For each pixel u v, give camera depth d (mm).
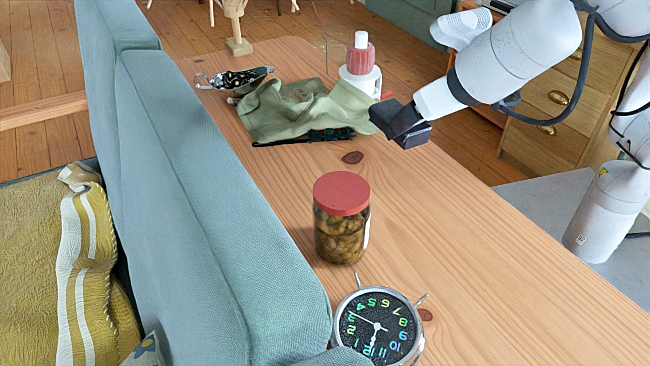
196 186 455
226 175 480
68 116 2398
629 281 843
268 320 346
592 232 832
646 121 692
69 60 2908
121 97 648
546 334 562
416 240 681
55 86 2647
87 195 1109
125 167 724
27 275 1073
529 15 403
